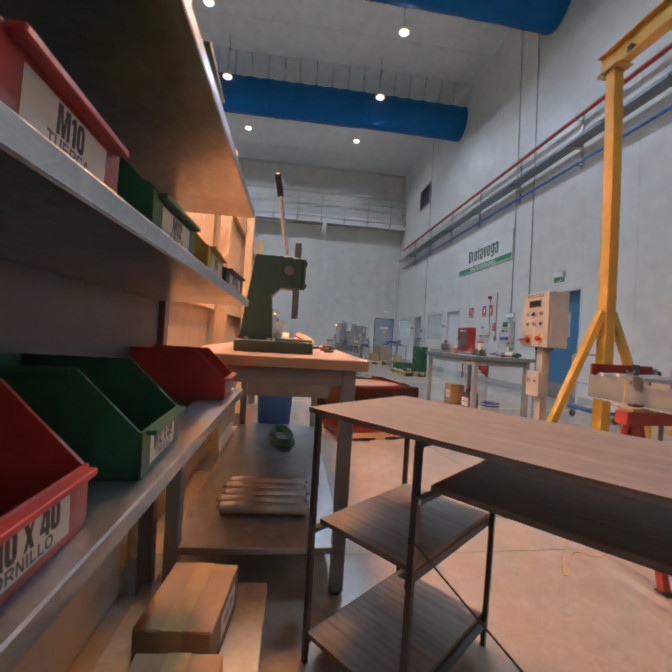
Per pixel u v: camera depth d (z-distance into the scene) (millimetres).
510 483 906
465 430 913
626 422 1634
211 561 1534
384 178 19340
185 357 943
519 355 4014
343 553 1378
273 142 16740
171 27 440
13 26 190
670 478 626
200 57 490
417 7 7731
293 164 18715
